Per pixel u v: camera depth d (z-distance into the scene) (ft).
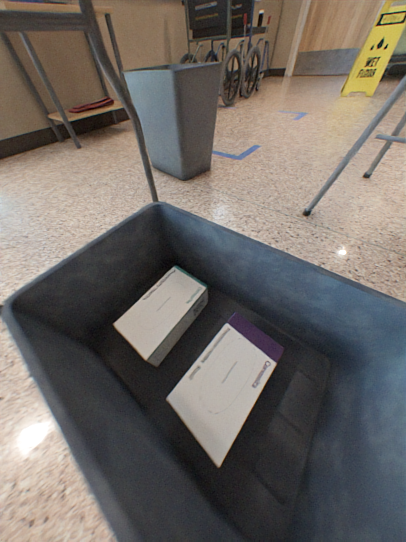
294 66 9.994
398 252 1.662
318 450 0.836
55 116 4.126
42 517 0.825
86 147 4.339
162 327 1.067
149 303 1.176
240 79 6.131
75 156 3.976
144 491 0.524
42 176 3.380
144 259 1.457
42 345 0.765
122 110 5.674
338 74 9.178
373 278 1.505
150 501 0.510
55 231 2.235
